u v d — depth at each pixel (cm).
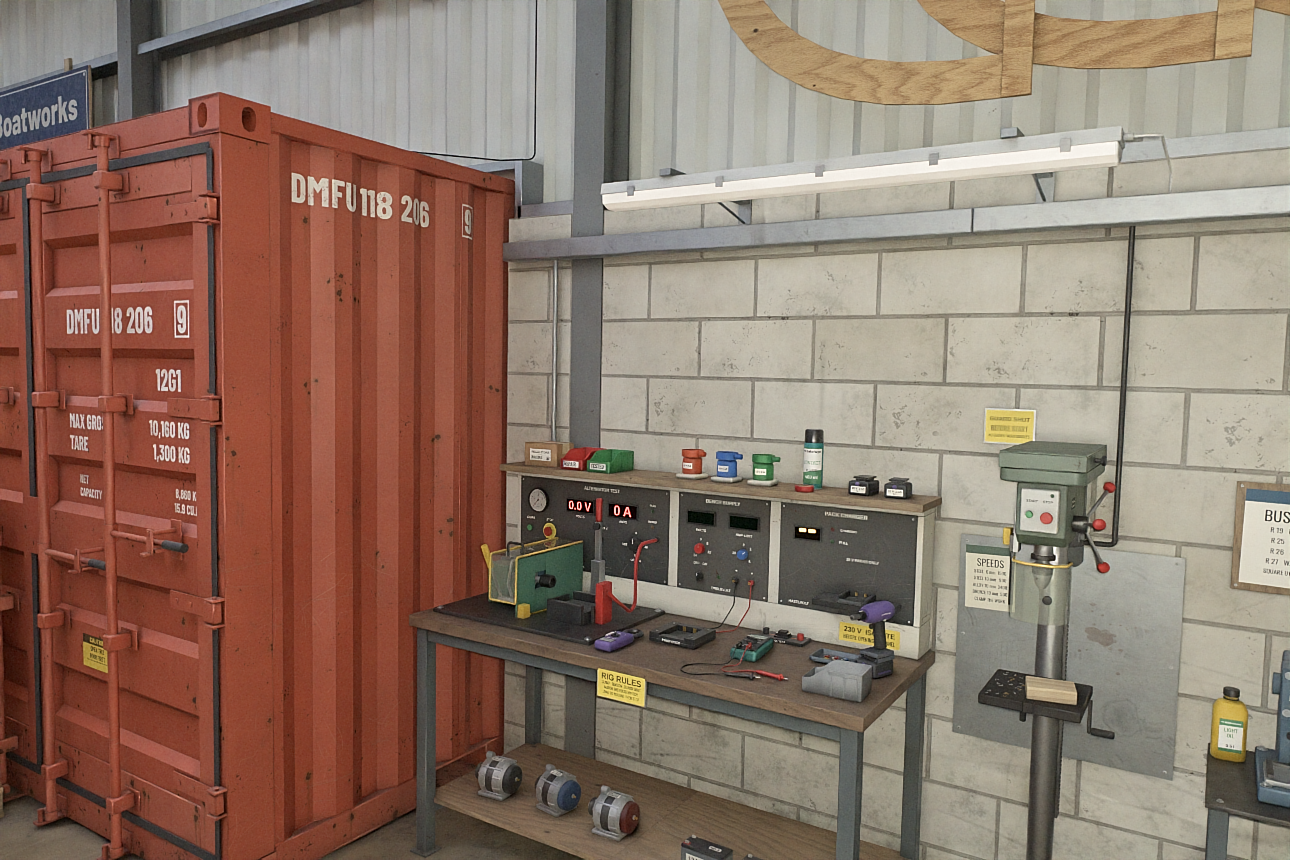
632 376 357.6
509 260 378.4
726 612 322.5
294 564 314.6
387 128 449.9
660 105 369.0
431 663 328.6
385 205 338.0
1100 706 272.5
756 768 336.0
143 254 310.3
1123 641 268.4
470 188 373.9
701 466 327.9
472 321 381.8
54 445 342.8
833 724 242.2
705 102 357.2
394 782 355.0
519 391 388.2
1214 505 255.0
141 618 321.8
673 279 345.1
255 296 292.1
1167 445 260.5
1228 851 257.2
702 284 338.5
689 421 344.3
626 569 344.3
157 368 309.0
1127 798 270.3
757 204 325.2
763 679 265.9
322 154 313.1
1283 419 245.7
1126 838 271.0
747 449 331.8
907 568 286.9
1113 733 255.0
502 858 329.9
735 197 272.1
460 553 378.3
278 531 304.3
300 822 322.4
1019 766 286.3
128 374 318.9
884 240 300.1
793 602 308.3
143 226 303.8
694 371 342.2
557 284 371.9
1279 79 259.8
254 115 288.7
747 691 255.7
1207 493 255.8
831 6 328.4
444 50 430.5
